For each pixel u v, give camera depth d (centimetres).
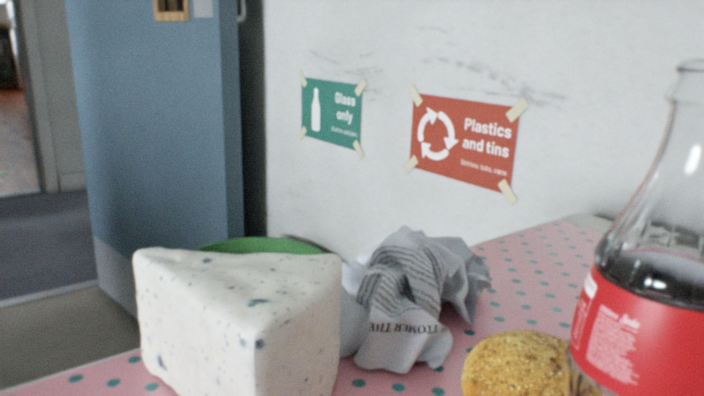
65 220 266.8
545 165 68.2
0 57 800.5
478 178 77.0
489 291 39.8
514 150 71.4
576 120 63.9
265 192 129.9
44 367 151.1
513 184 72.5
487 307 37.4
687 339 14.8
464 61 75.8
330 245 110.7
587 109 62.6
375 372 29.7
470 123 76.5
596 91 61.5
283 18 111.5
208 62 114.9
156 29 128.7
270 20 115.7
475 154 76.7
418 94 83.8
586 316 17.0
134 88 143.6
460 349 32.2
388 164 92.3
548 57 65.5
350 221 103.8
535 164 69.3
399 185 90.9
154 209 148.9
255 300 22.7
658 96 56.3
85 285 199.2
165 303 25.7
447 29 77.3
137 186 154.4
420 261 32.1
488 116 73.9
